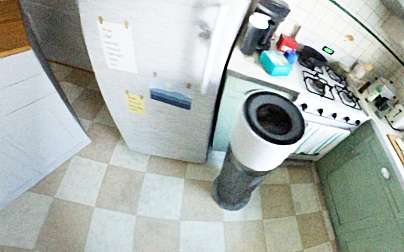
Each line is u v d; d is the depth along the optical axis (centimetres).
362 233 99.1
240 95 73.4
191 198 81.1
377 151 110.0
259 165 50.6
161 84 45.3
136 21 26.2
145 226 50.6
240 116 43.1
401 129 135.4
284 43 91.0
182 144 75.9
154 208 60.7
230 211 92.7
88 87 54.5
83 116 46.1
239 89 71.4
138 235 44.6
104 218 34.5
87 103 51.1
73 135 32.3
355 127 119.1
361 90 132.2
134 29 27.4
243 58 67.5
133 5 22.6
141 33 29.5
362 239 98.1
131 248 37.3
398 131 134.9
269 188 123.5
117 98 39.4
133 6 22.8
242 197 81.4
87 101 51.5
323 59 118.9
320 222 128.0
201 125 69.1
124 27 25.0
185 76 47.4
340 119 106.3
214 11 35.5
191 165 94.5
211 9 34.7
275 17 66.8
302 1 93.2
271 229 101.0
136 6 23.4
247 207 102.1
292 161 134.0
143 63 36.5
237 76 61.5
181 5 30.2
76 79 46.4
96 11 16.4
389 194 92.8
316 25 109.9
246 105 46.2
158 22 30.2
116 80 34.5
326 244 115.3
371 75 166.2
